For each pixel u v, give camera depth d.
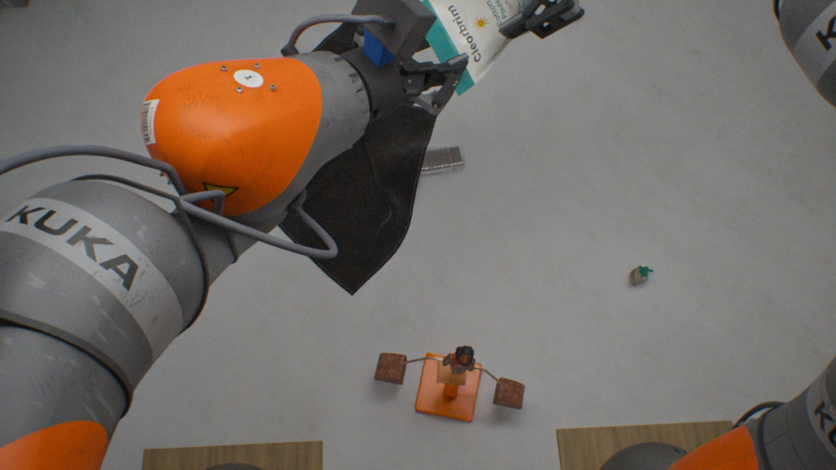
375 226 1.213
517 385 1.008
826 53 0.466
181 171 0.493
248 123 0.496
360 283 1.171
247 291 1.170
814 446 0.542
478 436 1.074
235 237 0.581
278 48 1.374
